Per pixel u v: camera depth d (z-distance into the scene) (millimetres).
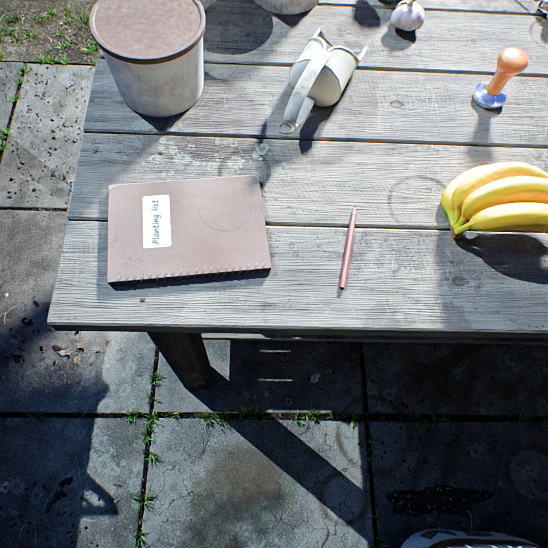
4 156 1591
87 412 1263
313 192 672
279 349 1370
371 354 1378
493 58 799
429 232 655
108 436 1250
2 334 1346
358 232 649
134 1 640
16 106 1680
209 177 673
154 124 706
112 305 588
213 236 621
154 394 1304
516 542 1006
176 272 597
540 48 815
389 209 667
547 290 628
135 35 615
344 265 619
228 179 658
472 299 617
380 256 636
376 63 780
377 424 1297
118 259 600
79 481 1203
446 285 623
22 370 1309
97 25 619
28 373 1307
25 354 1327
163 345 850
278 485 1223
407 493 1228
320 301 605
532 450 1292
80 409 1276
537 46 816
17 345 1336
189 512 1188
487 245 651
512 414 1328
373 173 690
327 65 664
